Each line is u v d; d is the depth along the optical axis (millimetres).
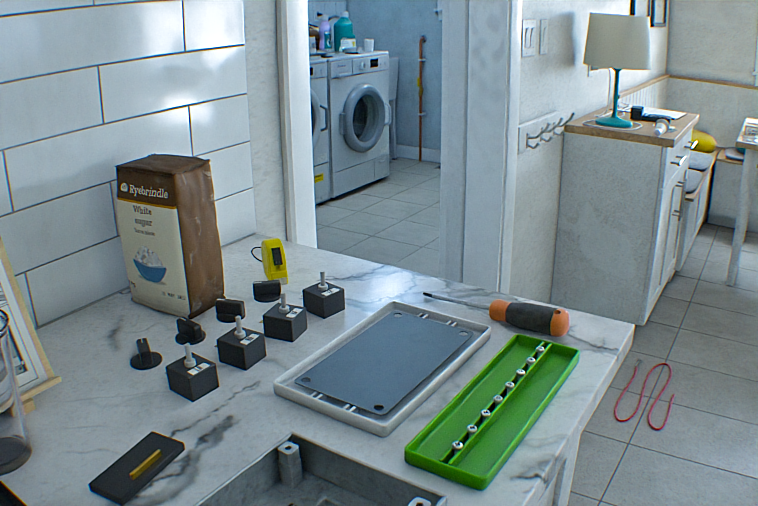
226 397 657
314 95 3945
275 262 904
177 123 925
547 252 2537
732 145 4083
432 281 928
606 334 774
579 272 2593
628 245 2442
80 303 838
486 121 1969
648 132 2323
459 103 2136
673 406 2152
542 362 707
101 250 854
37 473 526
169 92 899
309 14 5072
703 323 2722
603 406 2179
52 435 580
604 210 2454
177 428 604
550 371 692
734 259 3040
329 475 530
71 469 536
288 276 947
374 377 673
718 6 3851
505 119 1937
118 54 810
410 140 5537
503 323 807
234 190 1055
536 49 2058
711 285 3097
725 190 3846
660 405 2163
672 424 2055
